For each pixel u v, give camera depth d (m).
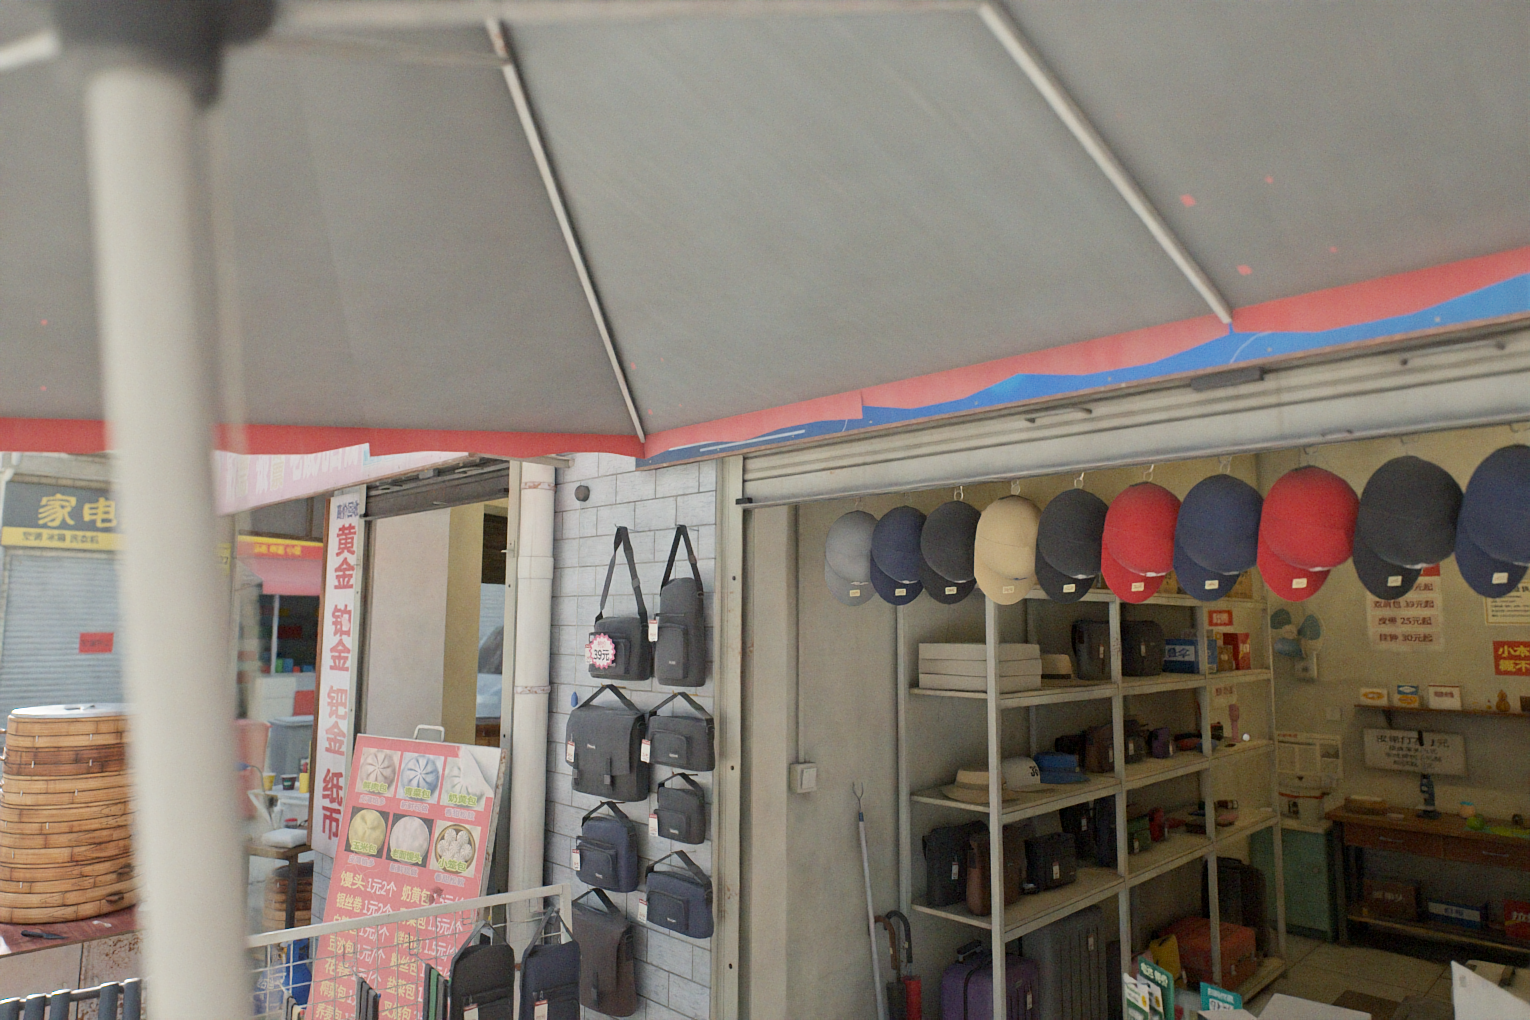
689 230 1.535
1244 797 5.949
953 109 1.194
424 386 1.940
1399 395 1.593
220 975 0.433
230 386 0.471
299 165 1.274
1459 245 1.281
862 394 2.049
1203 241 1.370
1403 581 1.799
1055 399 1.975
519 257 1.650
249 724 8.928
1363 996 4.802
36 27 1.010
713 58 1.158
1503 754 5.509
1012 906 3.386
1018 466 2.084
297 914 4.599
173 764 0.428
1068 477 4.587
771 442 2.523
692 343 1.958
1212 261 1.411
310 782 4.523
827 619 3.259
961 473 2.186
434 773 3.211
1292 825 5.767
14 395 1.557
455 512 5.024
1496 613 5.582
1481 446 5.700
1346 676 6.095
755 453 2.677
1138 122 1.170
